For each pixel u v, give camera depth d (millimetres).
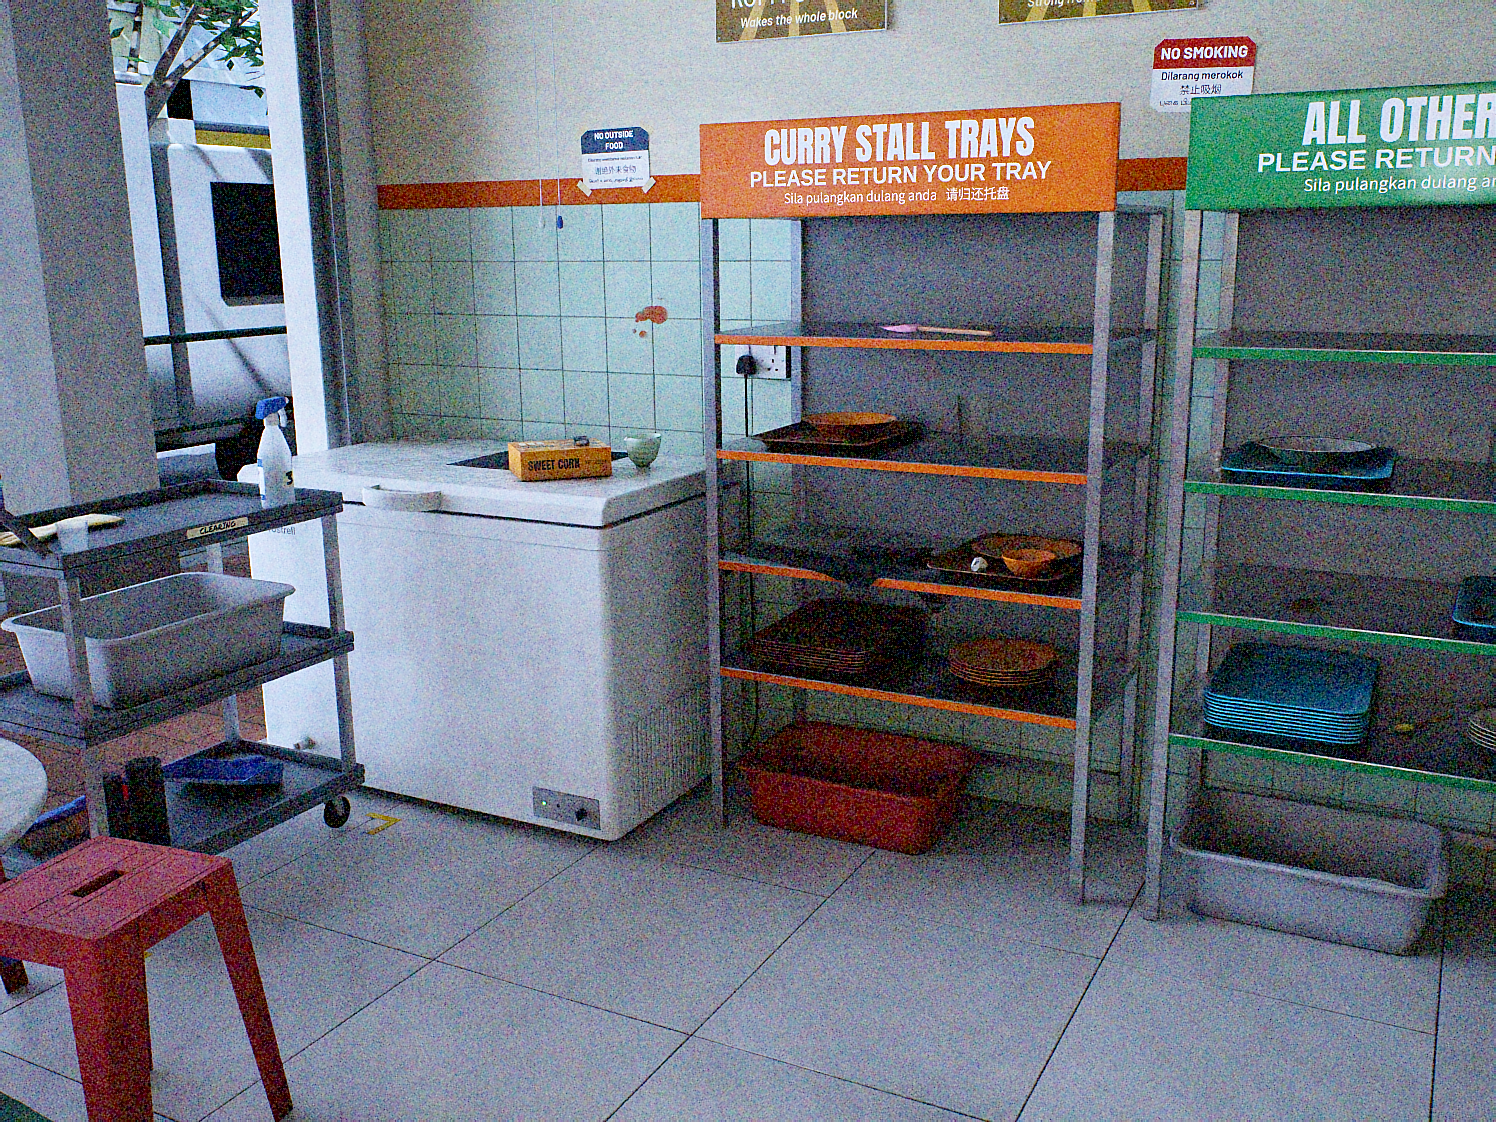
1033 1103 2299
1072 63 3076
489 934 2878
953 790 3318
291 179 3834
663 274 3665
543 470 3282
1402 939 2735
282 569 3545
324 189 3851
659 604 3299
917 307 3350
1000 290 3247
